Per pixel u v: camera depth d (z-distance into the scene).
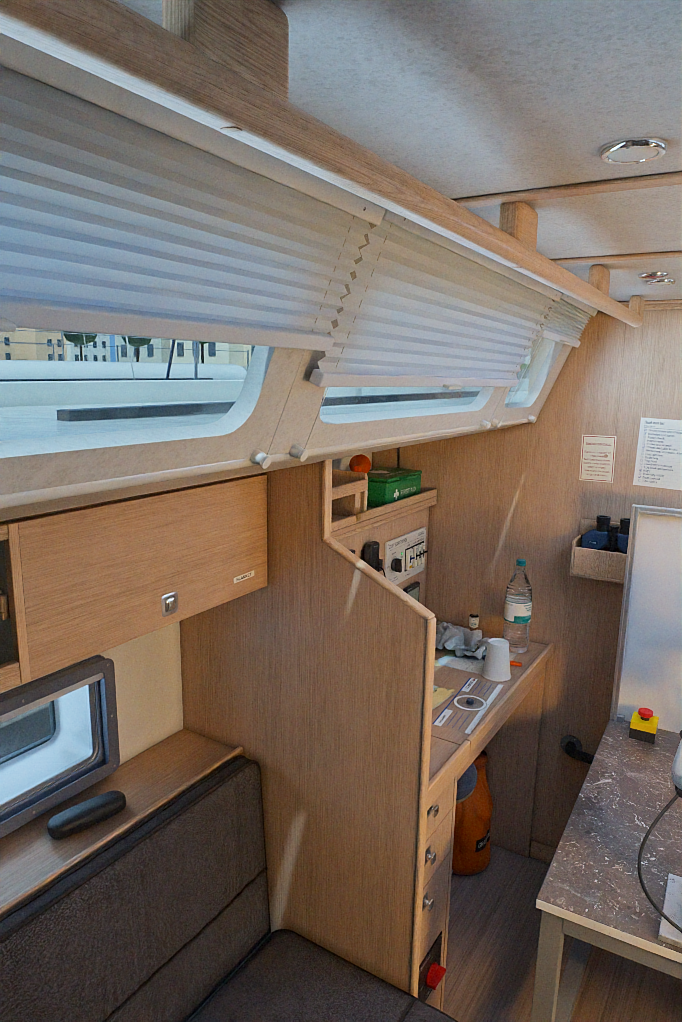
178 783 1.490
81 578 1.076
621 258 1.234
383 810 1.420
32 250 0.496
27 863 1.235
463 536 2.472
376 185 0.524
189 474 0.827
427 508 2.514
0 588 0.997
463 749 1.663
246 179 0.630
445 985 1.970
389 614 1.337
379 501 2.261
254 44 0.382
